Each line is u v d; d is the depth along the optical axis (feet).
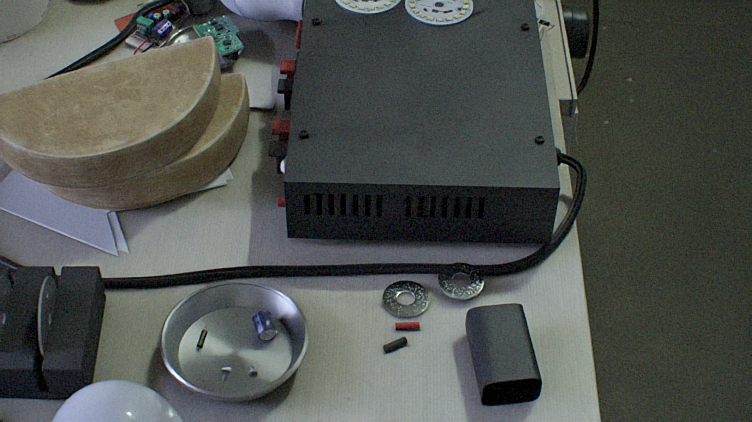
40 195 2.089
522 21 2.224
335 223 1.963
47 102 2.005
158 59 2.071
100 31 2.465
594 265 5.343
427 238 1.983
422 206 2.045
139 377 1.803
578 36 3.071
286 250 2.003
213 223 2.049
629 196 5.675
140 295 1.927
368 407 1.767
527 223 1.950
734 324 5.078
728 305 5.160
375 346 1.853
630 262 5.356
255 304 1.887
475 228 1.962
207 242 2.016
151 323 1.883
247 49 2.414
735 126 6.068
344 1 2.257
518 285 1.947
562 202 2.091
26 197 2.085
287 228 1.975
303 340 1.794
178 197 2.096
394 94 2.061
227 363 1.810
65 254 1.992
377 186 1.900
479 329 1.799
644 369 4.904
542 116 2.020
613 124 6.067
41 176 1.967
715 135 6.013
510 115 2.021
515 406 1.768
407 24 2.213
